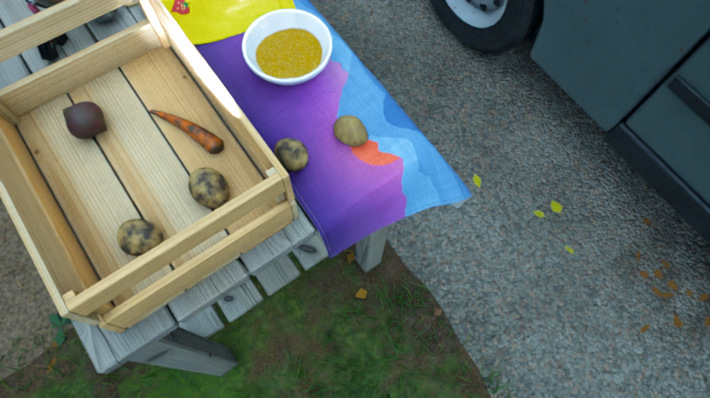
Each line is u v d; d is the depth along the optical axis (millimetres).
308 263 1301
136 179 783
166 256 600
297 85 869
